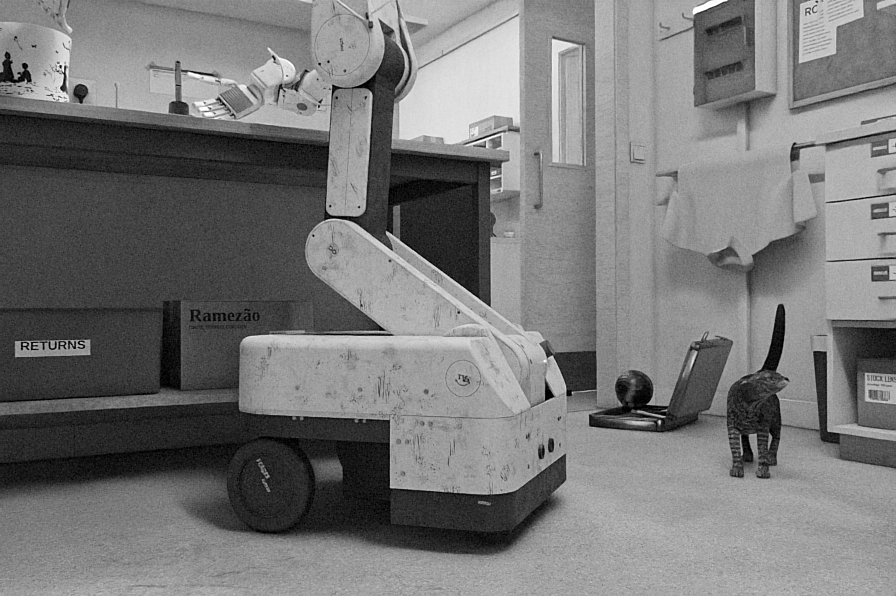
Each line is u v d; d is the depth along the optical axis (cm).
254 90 223.6
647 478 211.0
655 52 363.0
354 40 169.1
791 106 299.8
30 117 178.4
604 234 357.3
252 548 151.0
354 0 169.1
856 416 239.6
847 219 227.8
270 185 276.8
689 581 131.7
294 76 226.6
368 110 174.0
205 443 264.2
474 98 639.7
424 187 264.1
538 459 162.3
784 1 305.1
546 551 148.3
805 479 208.9
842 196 229.1
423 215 327.5
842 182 229.0
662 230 335.0
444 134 680.7
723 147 330.2
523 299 405.9
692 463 231.0
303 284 282.5
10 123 176.5
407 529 163.5
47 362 197.6
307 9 262.5
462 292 179.3
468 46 647.3
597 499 188.2
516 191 565.1
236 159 200.7
